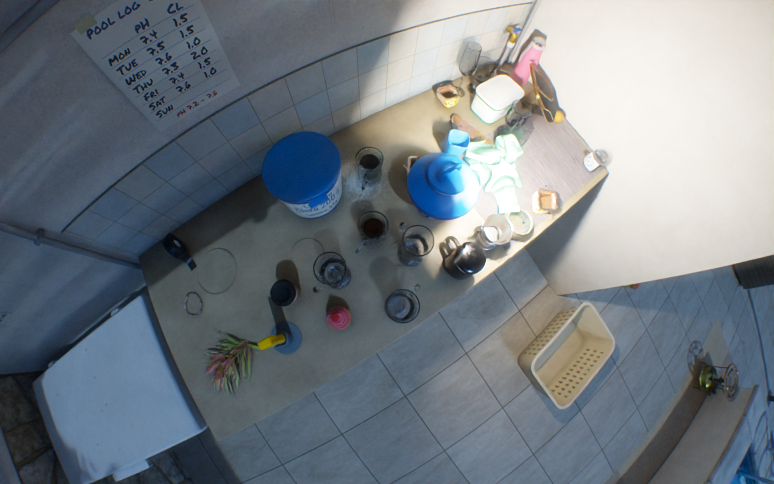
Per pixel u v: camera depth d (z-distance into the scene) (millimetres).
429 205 632
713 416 1197
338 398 1445
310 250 761
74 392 621
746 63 289
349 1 475
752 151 371
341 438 1378
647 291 1665
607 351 1327
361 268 752
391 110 901
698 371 1471
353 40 581
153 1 262
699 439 1157
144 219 632
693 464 1036
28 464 428
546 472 1314
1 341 451
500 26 777
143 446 604
